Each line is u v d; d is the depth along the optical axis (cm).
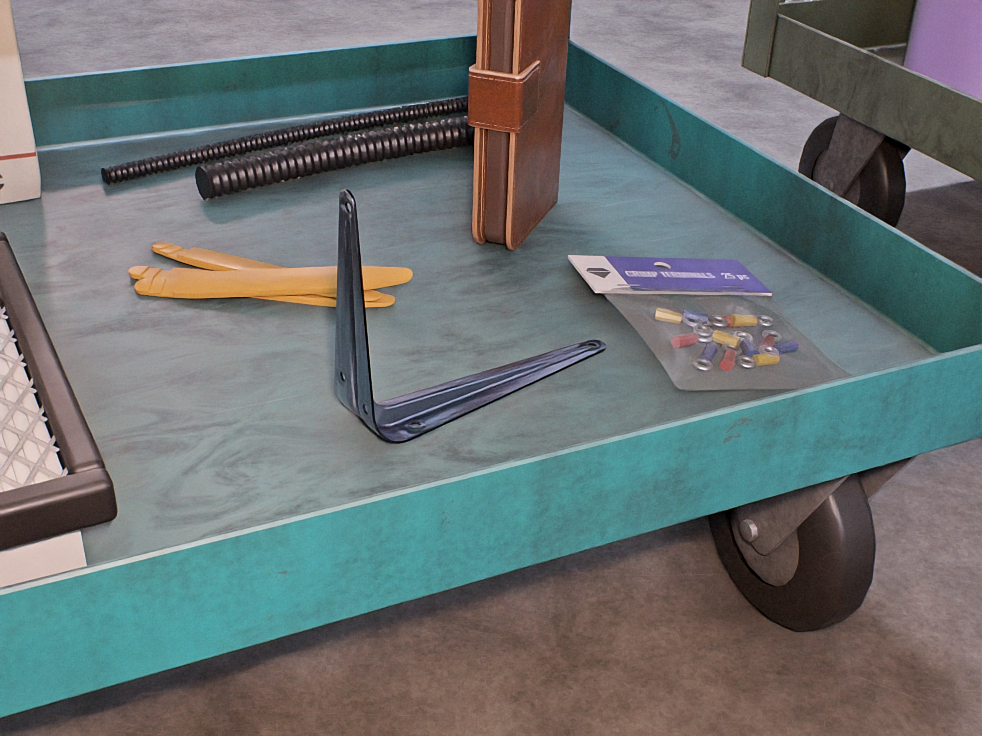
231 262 56.7
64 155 68.7
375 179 67.1
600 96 74.5
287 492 42.6
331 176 67.3
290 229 61.2
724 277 57.2
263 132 72.8
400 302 54.9
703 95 121.2
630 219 63.5
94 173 66.6
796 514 50.9
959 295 50.6
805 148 91.3
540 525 39.4
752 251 60.6
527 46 54.7
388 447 45.2
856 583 51.0
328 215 62.8
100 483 36.3
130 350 50.6
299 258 58.4
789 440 42.6
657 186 67.4
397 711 51.0
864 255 55.4
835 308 55.7
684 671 53.5
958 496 65.2
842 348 52.6
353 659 53.5
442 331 52.8
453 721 50.7
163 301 54.3
